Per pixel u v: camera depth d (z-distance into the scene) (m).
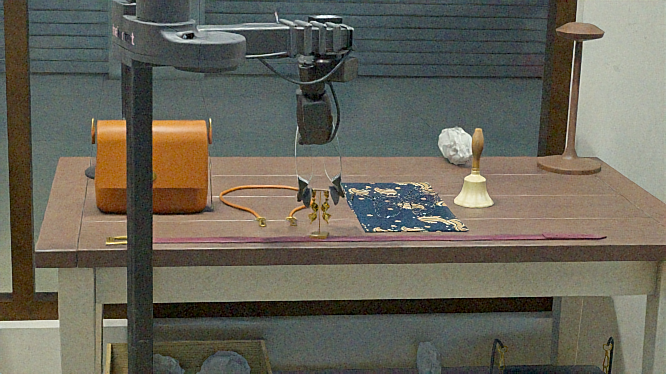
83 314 2.383
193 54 1.977
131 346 2.238
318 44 2.191
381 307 3.306
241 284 2.434
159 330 3.186
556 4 3.174
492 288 2.508
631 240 2.484
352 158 3.068
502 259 2.432
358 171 2.946
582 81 3.173
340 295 2.468
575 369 2.738
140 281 2.208
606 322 3.351
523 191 2.820
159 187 2.522
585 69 3.166
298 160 3.030
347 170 2.951
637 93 3.201
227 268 2.422
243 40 2.018
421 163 3.042
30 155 3.103
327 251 2.379
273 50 2.157
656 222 2.614
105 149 2.492
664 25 3.165
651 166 3.256
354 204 2.661
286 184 2.810
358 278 2.464
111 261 2.326
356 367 3.285
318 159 3.047
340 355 3.271
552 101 3.228
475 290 2.504
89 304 2.380
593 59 3.162
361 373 3.137
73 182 2.766
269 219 2.541
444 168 3.002
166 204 2.544
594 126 3.208
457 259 2.419
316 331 3.245
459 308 3.337
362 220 2.548
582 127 3.204
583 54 3.155
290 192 2.746
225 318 3.245
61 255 2.310
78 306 2.378
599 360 3.377
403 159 3.076
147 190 2.172
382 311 3.310
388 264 2.465
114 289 2.402
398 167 2.996
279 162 3.004
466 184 2.690
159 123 2.524
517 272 2.507
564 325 3.173
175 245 2.355
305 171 2.929
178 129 2.510
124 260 2.329
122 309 3.211
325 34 2.185
